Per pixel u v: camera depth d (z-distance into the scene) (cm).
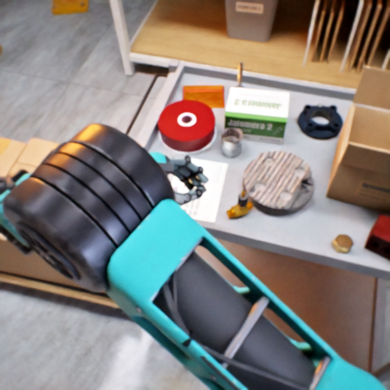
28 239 31.9
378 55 213.6
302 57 215.0
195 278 31.7
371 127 87.7
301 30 227.6
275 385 32.1
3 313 161.8
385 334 151.8
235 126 92.3
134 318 33.8
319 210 84.1
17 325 158.9
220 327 31.5
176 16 239.4
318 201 85.3
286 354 32.9
